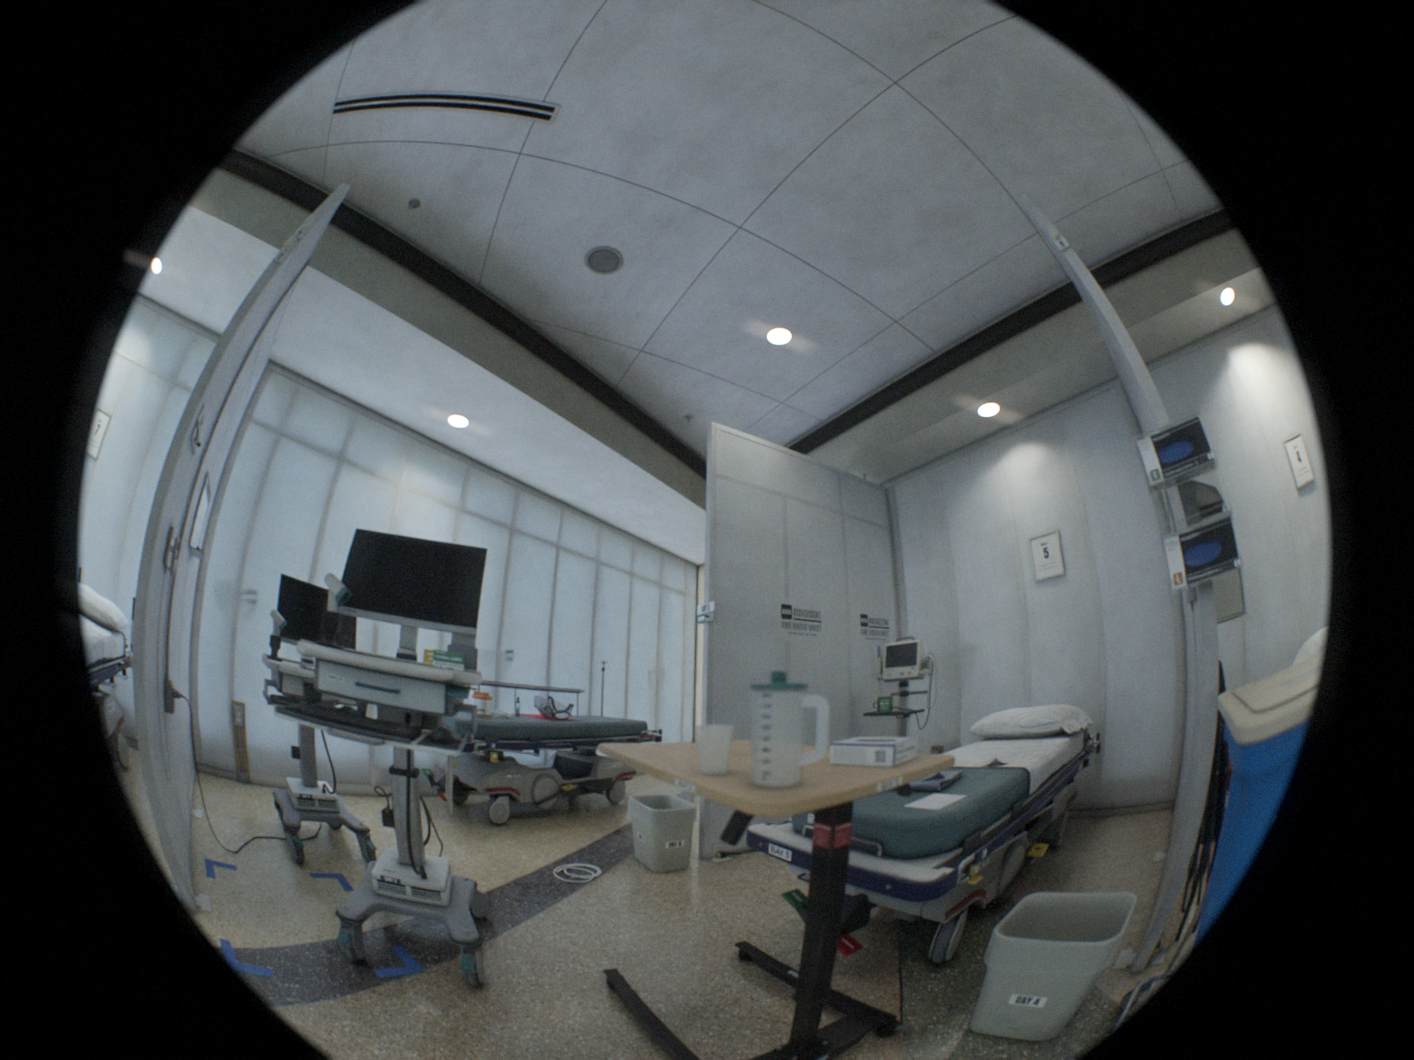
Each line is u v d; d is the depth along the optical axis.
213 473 1.256
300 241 0.806
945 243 1.926
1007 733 1.969
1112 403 1.996
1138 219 1.026
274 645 1.274
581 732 3.235
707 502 2.884
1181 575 0.612
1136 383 0.865
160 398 0.920
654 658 5.538
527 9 0.527
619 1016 0.749
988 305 2.317
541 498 4.272
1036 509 2.571
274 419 1.928
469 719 2.475
